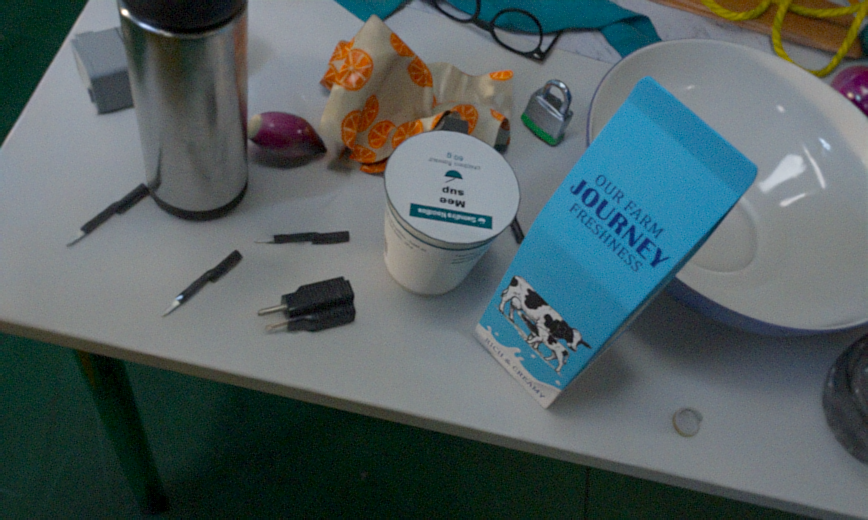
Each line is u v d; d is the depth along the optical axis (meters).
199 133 0.533
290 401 1.334
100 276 0.582
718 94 0.740
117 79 0.630
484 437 0.594
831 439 0.640
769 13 0.877
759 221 0.722
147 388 1.295
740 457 0.615
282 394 0.585
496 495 1.325
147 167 0.587
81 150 0.632
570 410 0.606
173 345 0.567
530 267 0.515
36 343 1.295
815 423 0.645
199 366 0.566
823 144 0.727
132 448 0.942
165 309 0.576
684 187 0.428
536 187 0.710
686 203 0.429
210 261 0.606
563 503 1.342
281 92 0.704
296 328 0.588
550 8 0.825
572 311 0.507
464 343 0.616
